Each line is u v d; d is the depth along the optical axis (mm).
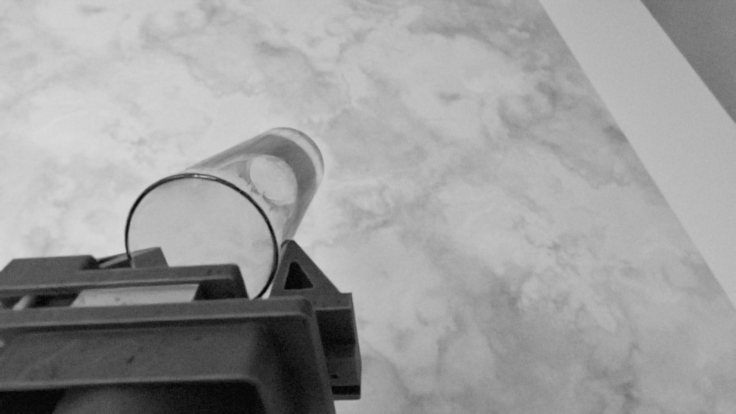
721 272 525
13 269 161
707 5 831
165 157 498
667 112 632
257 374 123
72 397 127
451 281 476
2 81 515
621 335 473
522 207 529
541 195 540
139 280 151
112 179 478
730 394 460
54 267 160
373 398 415
